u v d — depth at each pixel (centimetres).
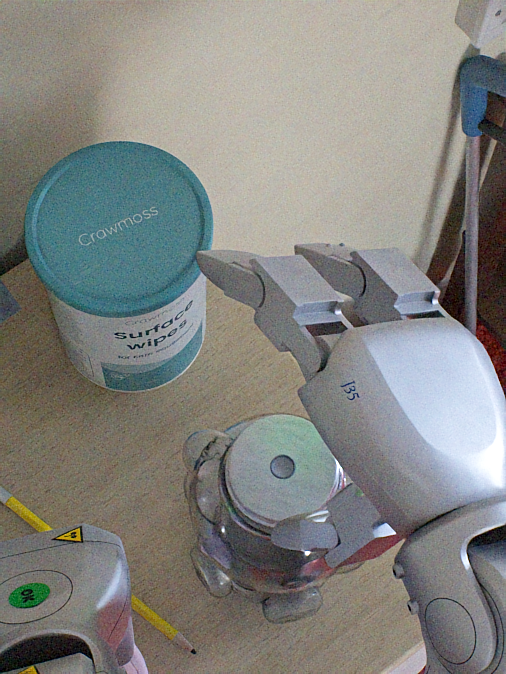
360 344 59.6
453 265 180.5
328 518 65.5
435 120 136.4
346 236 146.4
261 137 114.8
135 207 85.2
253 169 118.8
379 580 92.4
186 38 95.3
